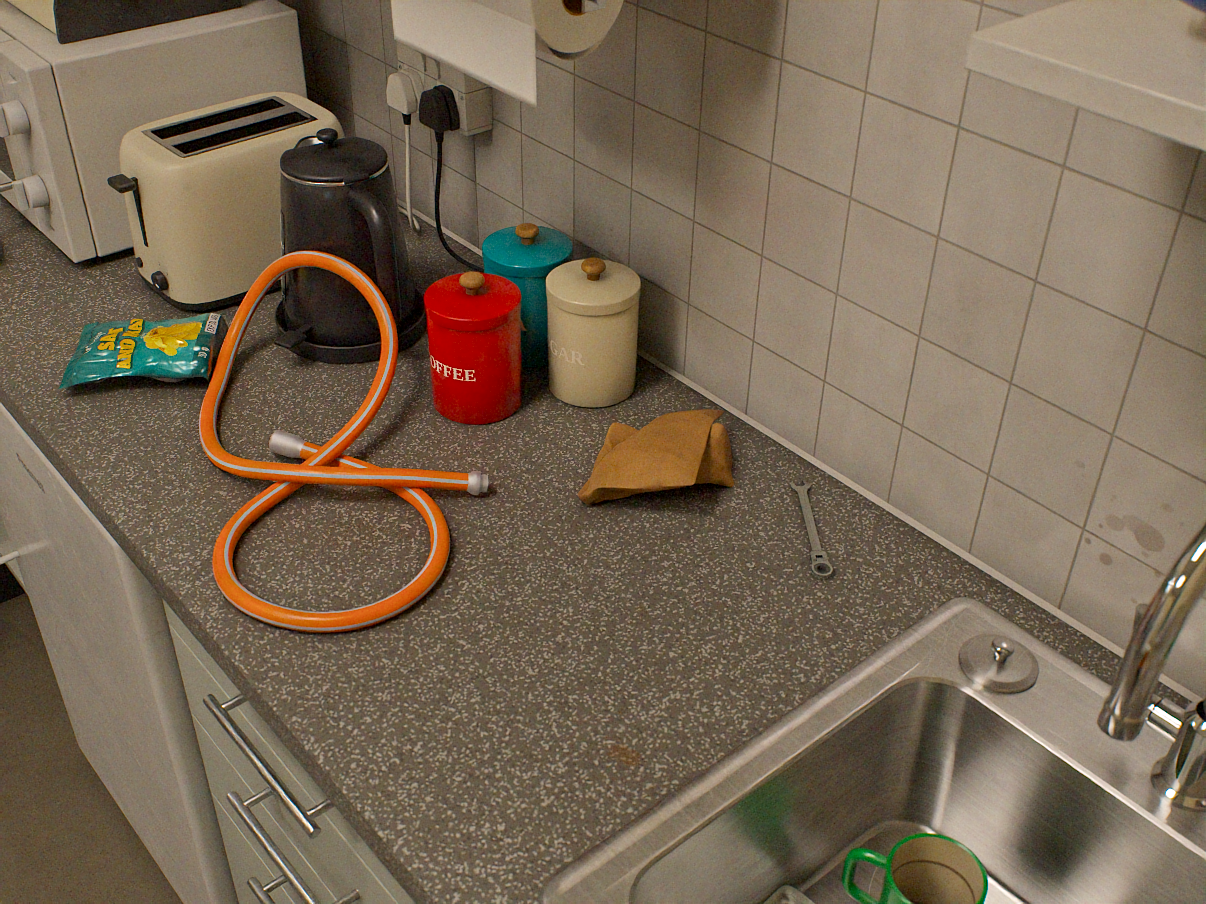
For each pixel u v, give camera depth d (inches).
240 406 56.03
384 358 54.12
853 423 50.80
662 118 52.69
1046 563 45.87
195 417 55.30
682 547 48.99
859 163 45.55
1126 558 43.10
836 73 44.82
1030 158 40.16
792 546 49.15
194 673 55.12
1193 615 41.90
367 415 52.57
